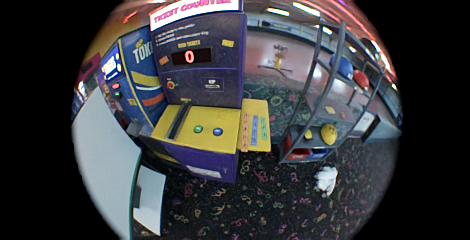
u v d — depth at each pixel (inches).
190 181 47.54
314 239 18.71
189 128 23.58
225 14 12.20
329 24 11.55
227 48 17.23
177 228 28.13
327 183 39.49
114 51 7.23
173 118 25.32
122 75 12.09
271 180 49.11
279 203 40.66
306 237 22.09
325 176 42.20
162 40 15.04
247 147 21.88
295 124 47.92
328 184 38.80
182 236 25.18
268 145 22.26
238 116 26.03
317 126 47.63
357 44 8.74
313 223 27.73
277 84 37.18
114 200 7.20
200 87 23.99
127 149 19.39
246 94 40.45
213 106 27.84
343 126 44.51
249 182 48.86
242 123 25.79
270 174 51.23
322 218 27.91
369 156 43.60
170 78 22.41
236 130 23.57
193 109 27.32
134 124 25.48
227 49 17.37
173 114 26.18
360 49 9.96
